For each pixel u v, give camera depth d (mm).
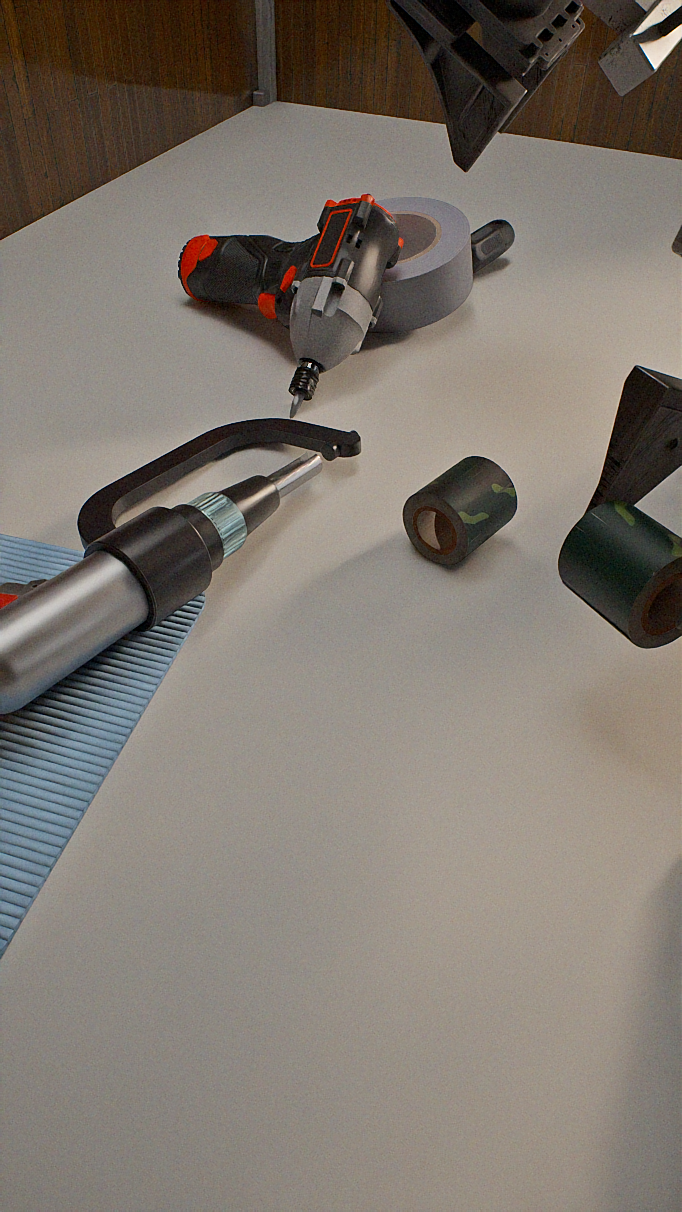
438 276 691
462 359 703
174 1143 299
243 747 422
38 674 397
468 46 523
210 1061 319
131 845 383
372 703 443
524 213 940
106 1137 300
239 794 403
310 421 632
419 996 338
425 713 439
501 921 360
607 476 391
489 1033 328
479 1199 289
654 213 950
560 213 943
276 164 1043
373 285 640
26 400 647
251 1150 298
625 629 371
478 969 346
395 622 486
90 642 418
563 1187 292
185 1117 305
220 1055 321
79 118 917
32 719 428
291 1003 335
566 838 389
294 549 529
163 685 450
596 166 1062
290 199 958
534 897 368
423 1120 306
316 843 385
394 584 508
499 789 407
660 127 1078
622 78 485
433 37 519
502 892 370
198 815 395
